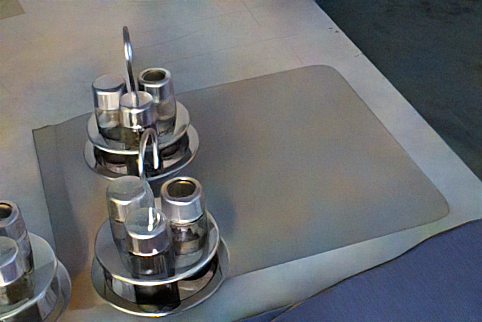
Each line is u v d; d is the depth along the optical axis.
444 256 0.594
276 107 0.816
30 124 0.812
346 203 0.691
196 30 0.959
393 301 0.561
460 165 0.727
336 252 0.644
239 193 0.708
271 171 0.731
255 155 0.752
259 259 0.641
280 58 0.896
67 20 0.997
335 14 2.723
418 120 0.787
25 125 0.811
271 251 0.647
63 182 0.732
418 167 0.727
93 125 0.724
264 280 0.622
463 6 2.734
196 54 0.912
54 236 0.673
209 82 0.862
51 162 0.758
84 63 0.907
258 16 0.981
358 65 0.877
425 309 0.553
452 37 2.562
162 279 0.566
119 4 1.026
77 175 0.739
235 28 0.958
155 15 0.996
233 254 0.646
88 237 0.670
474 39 2.546
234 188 0.714
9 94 0.861
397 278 0.580
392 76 2.385
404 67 2.424
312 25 0.956
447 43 2.532
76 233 0.675
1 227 0.564
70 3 1.036
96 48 0.934
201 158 0.752
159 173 0.705
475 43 2.525
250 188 0.713
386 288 0.572
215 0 1.022
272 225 0.672
